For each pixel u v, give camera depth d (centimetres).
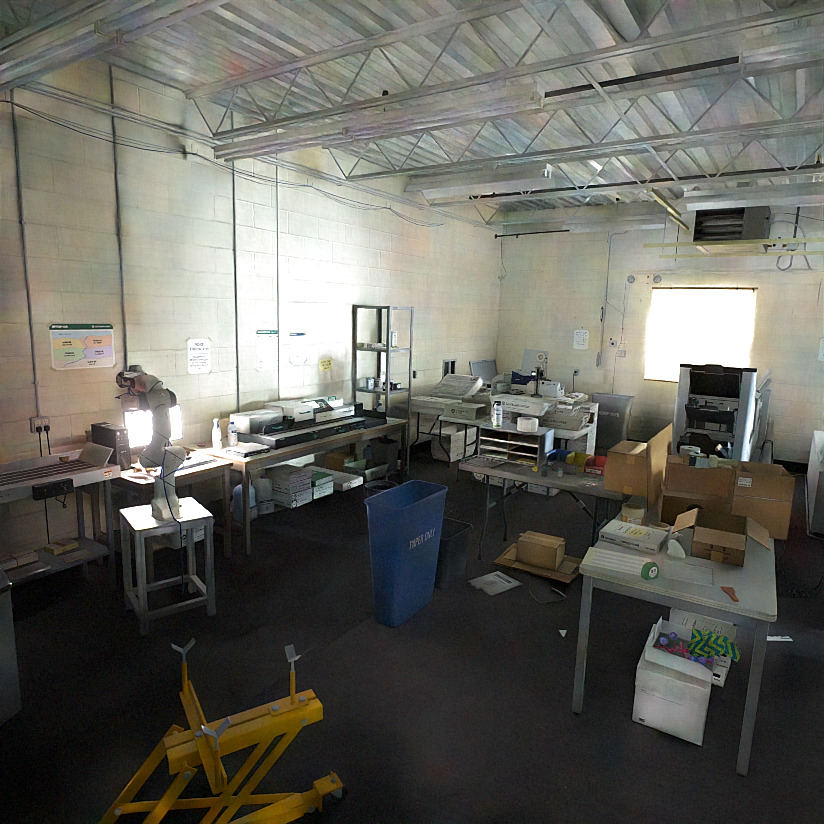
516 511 551.4
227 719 165.7
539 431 437.4
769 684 299.5
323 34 332.8
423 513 344.3
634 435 830.3
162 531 320.4
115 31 234.9
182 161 435.7
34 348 364.5
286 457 457.8
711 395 432.9
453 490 610.8
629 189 545.1
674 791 229.8
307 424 509.7
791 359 714.9
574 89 349.5
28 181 352.5
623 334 821.1
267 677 293.0
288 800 209.7
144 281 422.0
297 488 479.7
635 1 295.4
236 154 404.2
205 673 294.7
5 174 342.1
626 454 366.3
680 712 257.5
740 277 733.8
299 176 535.4
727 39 332.4
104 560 420.4
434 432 728.8
